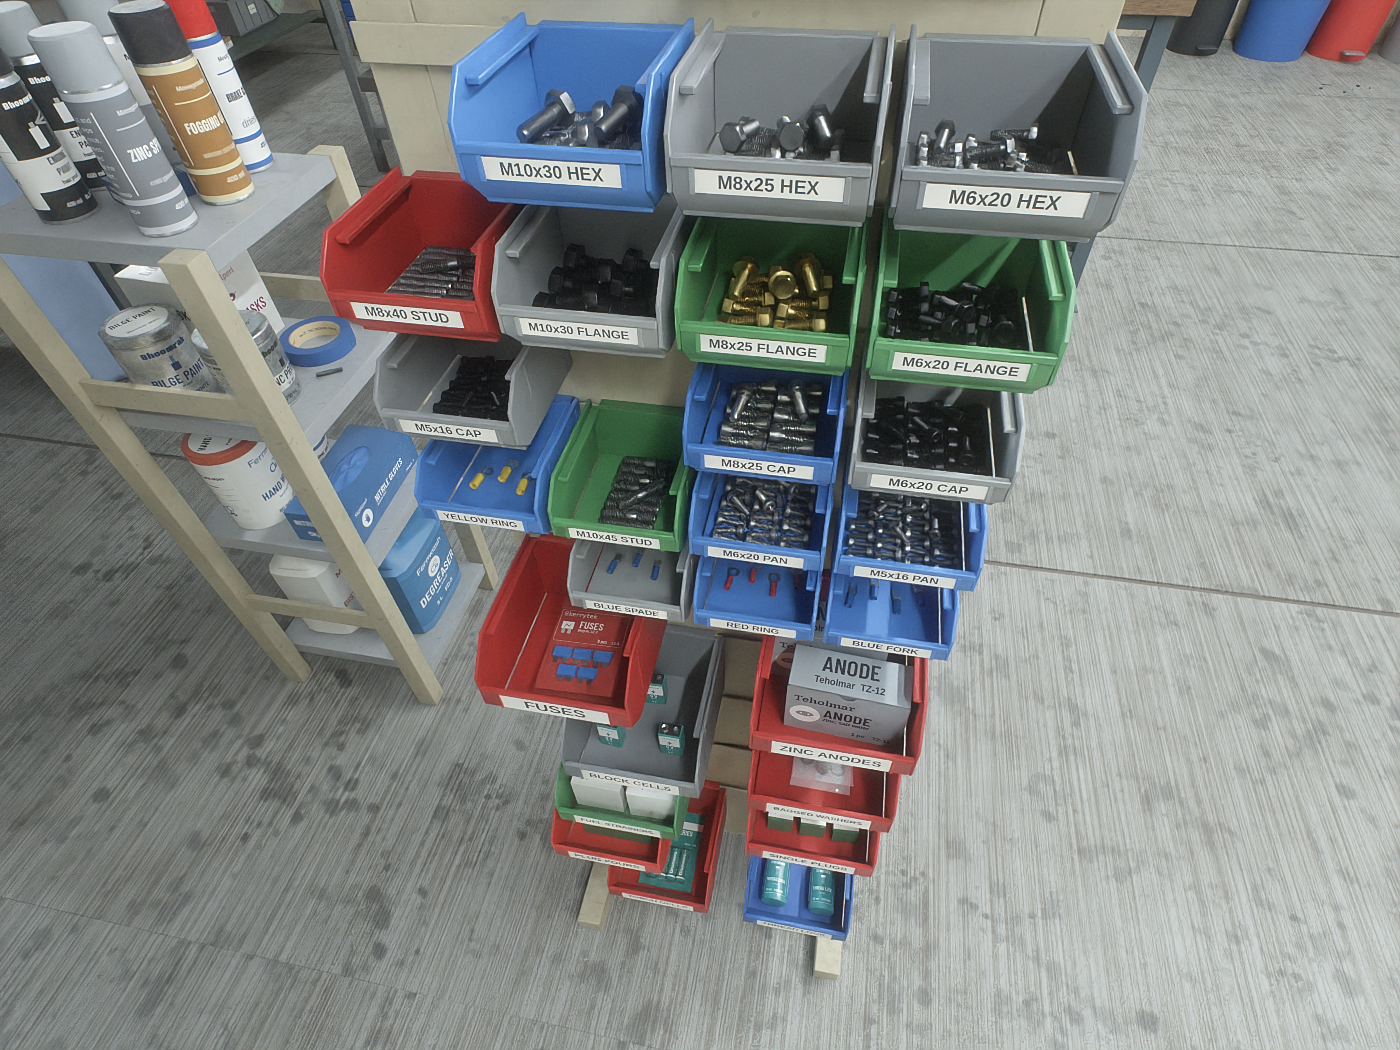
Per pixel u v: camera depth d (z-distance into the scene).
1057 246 0.432
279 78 4.420
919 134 0.431
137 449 1.176
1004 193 0.347
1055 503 1.969
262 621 1.493
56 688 1.647
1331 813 1.412
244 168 0.970
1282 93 3.954
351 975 1.260
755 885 1.151
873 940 1.281
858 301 0.410
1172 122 3.711
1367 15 4.115
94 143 0.832
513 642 0.780
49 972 1.272
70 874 1.379
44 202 0.918
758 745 0.691
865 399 0.491
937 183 0.350
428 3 0.450
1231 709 1.560
